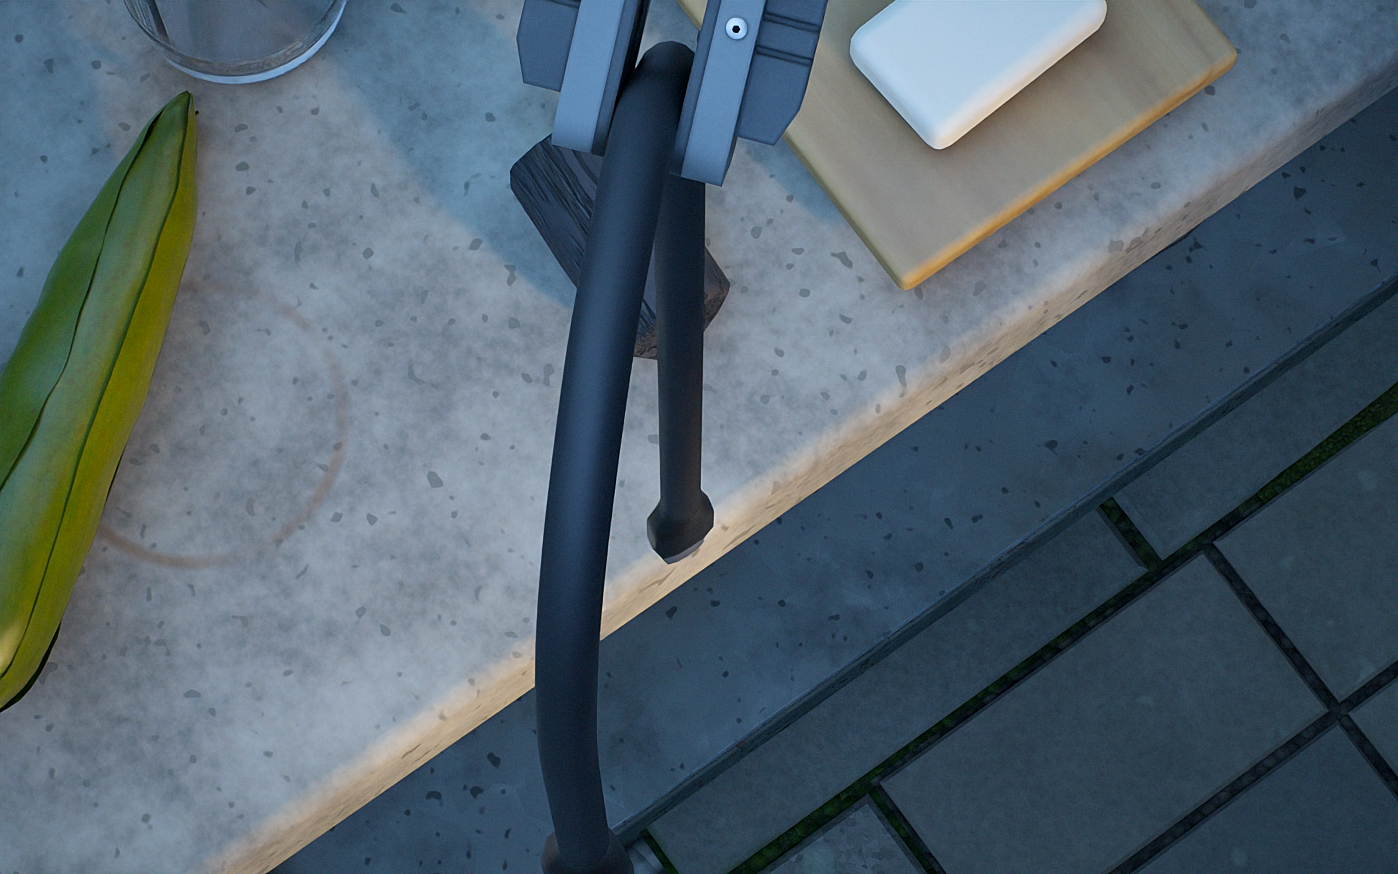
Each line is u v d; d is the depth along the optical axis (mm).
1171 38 857
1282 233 1340
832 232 860
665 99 390
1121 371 1321
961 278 856
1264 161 879
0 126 869
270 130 869
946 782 1505
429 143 867
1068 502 1304
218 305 853
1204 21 859
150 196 833
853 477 1307
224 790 814
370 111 870
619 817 1265
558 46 395
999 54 839
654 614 1290
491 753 1273
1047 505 1304
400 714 820
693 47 876
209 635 826
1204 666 1522
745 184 864
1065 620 1530
